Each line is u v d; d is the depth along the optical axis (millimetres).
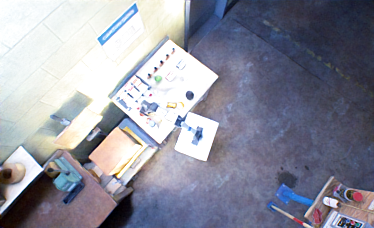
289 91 2943
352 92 2902
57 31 1092
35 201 1891
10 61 992
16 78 1081
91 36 1317
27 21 930
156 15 1754
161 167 2754
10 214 1869
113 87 2001
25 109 1277
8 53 957
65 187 1767
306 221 2518
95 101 1906
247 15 3284
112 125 2646
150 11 1646
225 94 2970
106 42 1470
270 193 2617
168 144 2826
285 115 2860
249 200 2607
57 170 1685
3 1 800
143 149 2228
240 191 2639
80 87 1583
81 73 1483
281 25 3216
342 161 2676
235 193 2635
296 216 2537
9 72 1026
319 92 2922
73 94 1571
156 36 2002
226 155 2759
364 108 2838
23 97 1202
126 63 1895
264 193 2621
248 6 3326
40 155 1761
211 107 2931
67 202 1857
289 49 3107
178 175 2719
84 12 1149
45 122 1521
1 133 1246
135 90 1976
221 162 2739
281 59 3071
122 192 2296
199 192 2656
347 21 3191
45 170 1771
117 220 2610
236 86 2993
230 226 2541
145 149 2357
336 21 3198
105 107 2151
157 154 2798
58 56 1211
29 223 1844
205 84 2069
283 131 2806
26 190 1899
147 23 1728
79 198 1883
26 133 1431
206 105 2941
